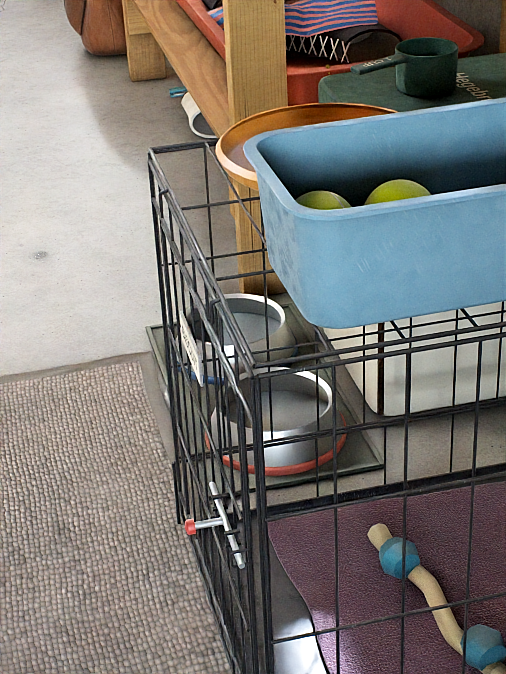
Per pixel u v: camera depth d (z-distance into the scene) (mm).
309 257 972
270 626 1094
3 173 2699
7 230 2449
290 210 949
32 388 1935
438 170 1136
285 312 2111
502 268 1012
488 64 1849
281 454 1715
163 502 1672
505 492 1645
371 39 2517
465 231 982
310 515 1617
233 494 1145
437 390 1808
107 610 1499
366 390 1834
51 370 1979
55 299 2196
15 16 3742
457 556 1539
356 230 955
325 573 1521
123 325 2106
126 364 1984
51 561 1581
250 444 1592
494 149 1141
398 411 1809
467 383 1815
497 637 1359
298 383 1855
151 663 1419
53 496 1697
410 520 1604
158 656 1427
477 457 1742
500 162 1148
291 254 1005
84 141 2840
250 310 2067
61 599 1520
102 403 1890
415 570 1488
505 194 973
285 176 1100
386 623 1444
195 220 2450
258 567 1543
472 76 1807
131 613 1492
